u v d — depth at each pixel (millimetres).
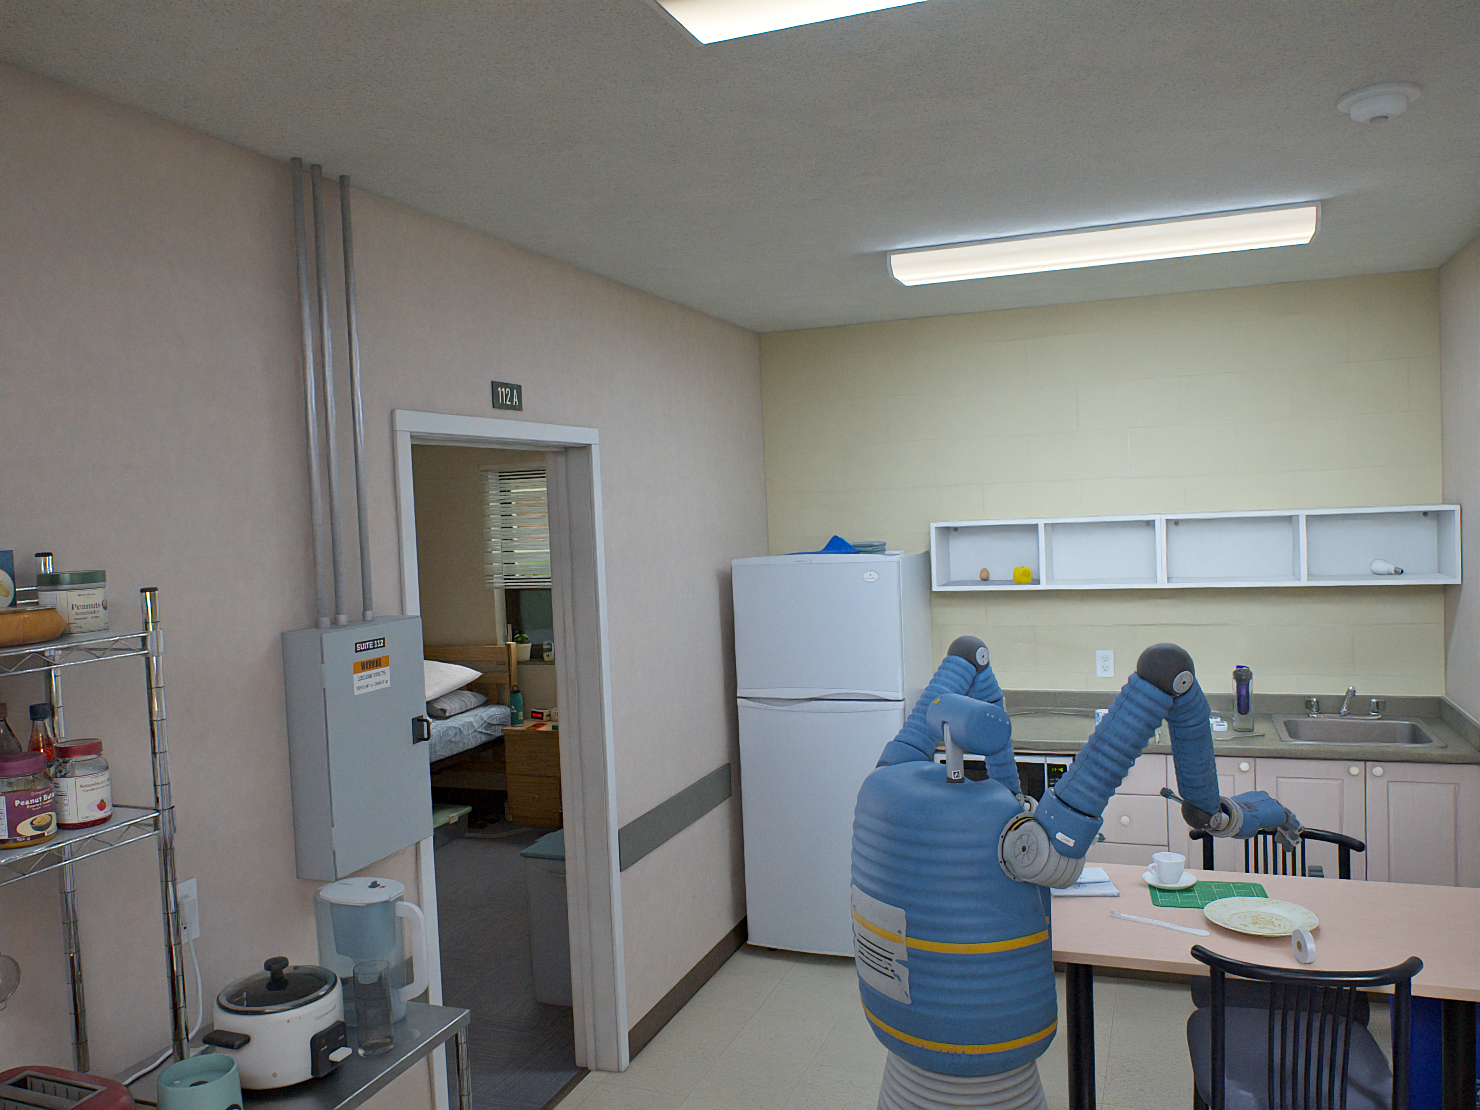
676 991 4181
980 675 3038
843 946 4505
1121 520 4401
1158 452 4633
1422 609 4330
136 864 2046
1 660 1820
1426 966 2581
